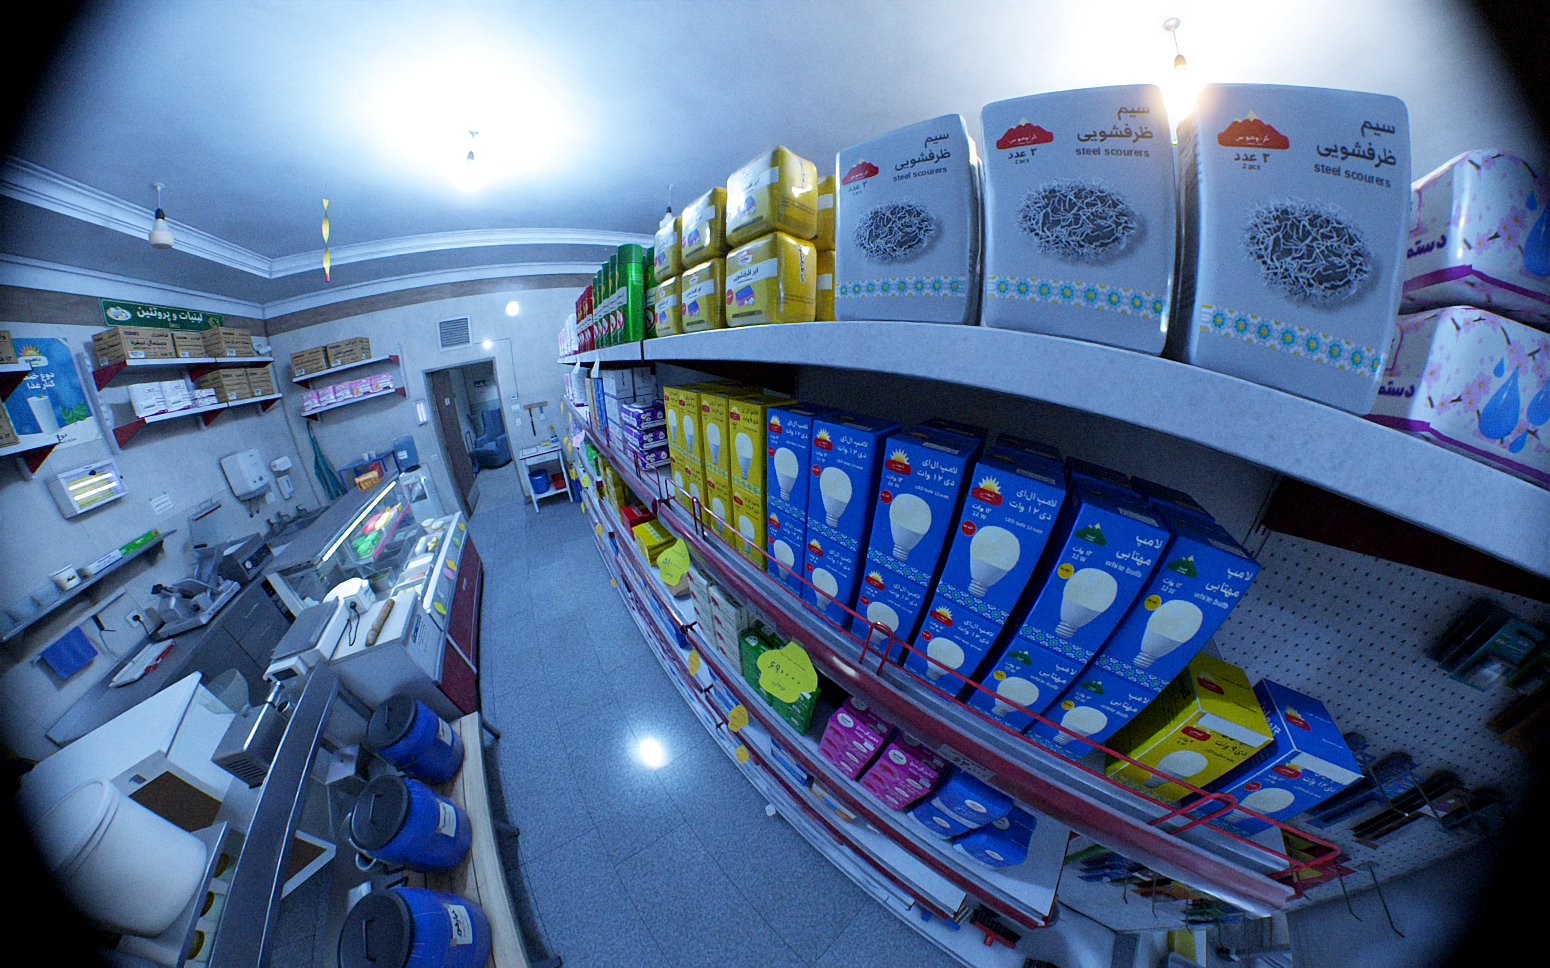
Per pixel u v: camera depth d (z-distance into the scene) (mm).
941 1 343
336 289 1092
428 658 818
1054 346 110
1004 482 166
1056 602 146
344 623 546
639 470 701
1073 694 137
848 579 290
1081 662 132
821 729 499
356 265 1028
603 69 655
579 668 1569
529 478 3296
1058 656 145
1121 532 112
